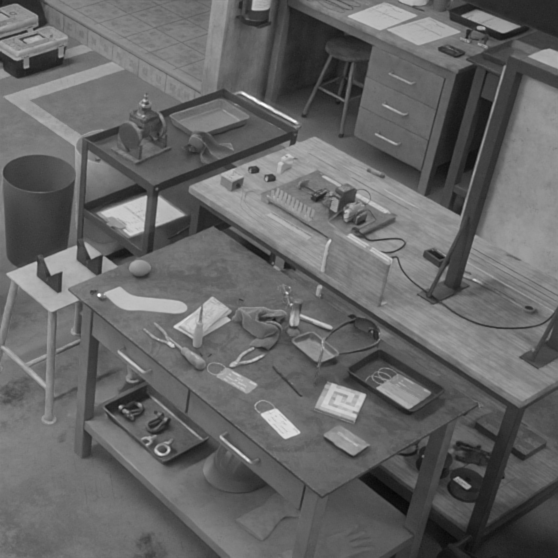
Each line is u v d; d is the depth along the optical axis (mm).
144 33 7571
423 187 6302
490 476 3998
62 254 4931
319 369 3951
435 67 6008
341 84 7040
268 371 3936
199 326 3966
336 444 3648
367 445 3649
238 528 4173
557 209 3830
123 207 5317
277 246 4439
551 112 3738
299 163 4907
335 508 4262
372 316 4190
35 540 4362
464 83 6107
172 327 4110
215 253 4477
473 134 5954
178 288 4293
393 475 4384
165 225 5213
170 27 7651
